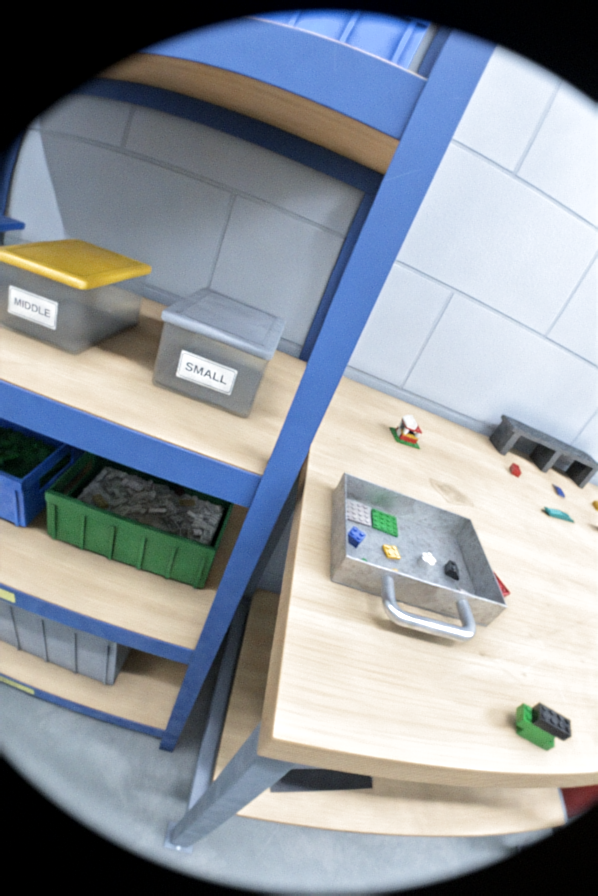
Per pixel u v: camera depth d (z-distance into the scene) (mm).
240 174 640
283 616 304
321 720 236
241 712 824
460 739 259
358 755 227
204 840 717
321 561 354
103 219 678
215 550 643
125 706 797
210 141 612
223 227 687
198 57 234
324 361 350
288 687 247
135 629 595
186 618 648
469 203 651
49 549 638
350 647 291
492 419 869
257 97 439
